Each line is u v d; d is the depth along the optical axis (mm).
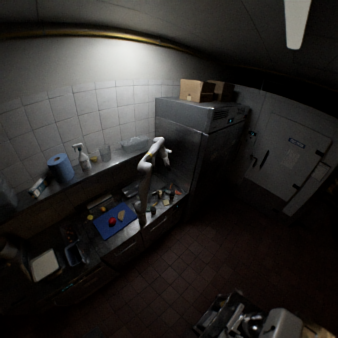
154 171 2099
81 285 941
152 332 998
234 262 1746
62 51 597
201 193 1957
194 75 1678
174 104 1284
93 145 1219
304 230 2074
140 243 1522
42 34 423
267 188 2225
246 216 2464
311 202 1673
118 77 1028
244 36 711
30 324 731
